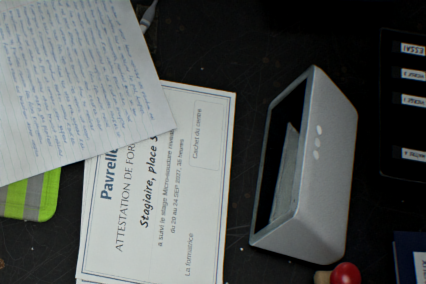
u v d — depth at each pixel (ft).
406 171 2.987
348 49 3.230
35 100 3.115
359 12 3.293
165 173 3.022
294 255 2.877
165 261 2.899
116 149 3.055
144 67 3.181
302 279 2.888
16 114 3.092
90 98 3.127
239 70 3.191
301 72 3.191
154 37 3.241
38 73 3.157
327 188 2.787
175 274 2.882
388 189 3.016
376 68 3.162
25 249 2.917
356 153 3.068
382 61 3.156
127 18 3.264
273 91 3.159
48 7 3.269
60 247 2.921
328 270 2.901
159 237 2.931
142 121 3.096
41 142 3.051
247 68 3.194
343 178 2.863
